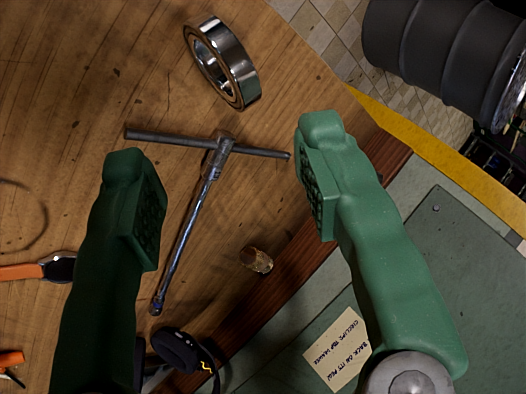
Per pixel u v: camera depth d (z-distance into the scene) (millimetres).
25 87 169
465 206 375
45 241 254
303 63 301
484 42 1002
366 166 93
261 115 316
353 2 1355
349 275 489
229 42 169
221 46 168
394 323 57
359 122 429
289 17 1234
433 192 408
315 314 513
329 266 516
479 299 338
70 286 308
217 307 554
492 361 303
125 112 230
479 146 4087
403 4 1268
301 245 526
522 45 882
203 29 168
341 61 1591
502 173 3991
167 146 275
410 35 1280
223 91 229
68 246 275
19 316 285
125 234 85
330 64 1561
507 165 3950
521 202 335
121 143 245
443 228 390
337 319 465
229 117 295
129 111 231
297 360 494
